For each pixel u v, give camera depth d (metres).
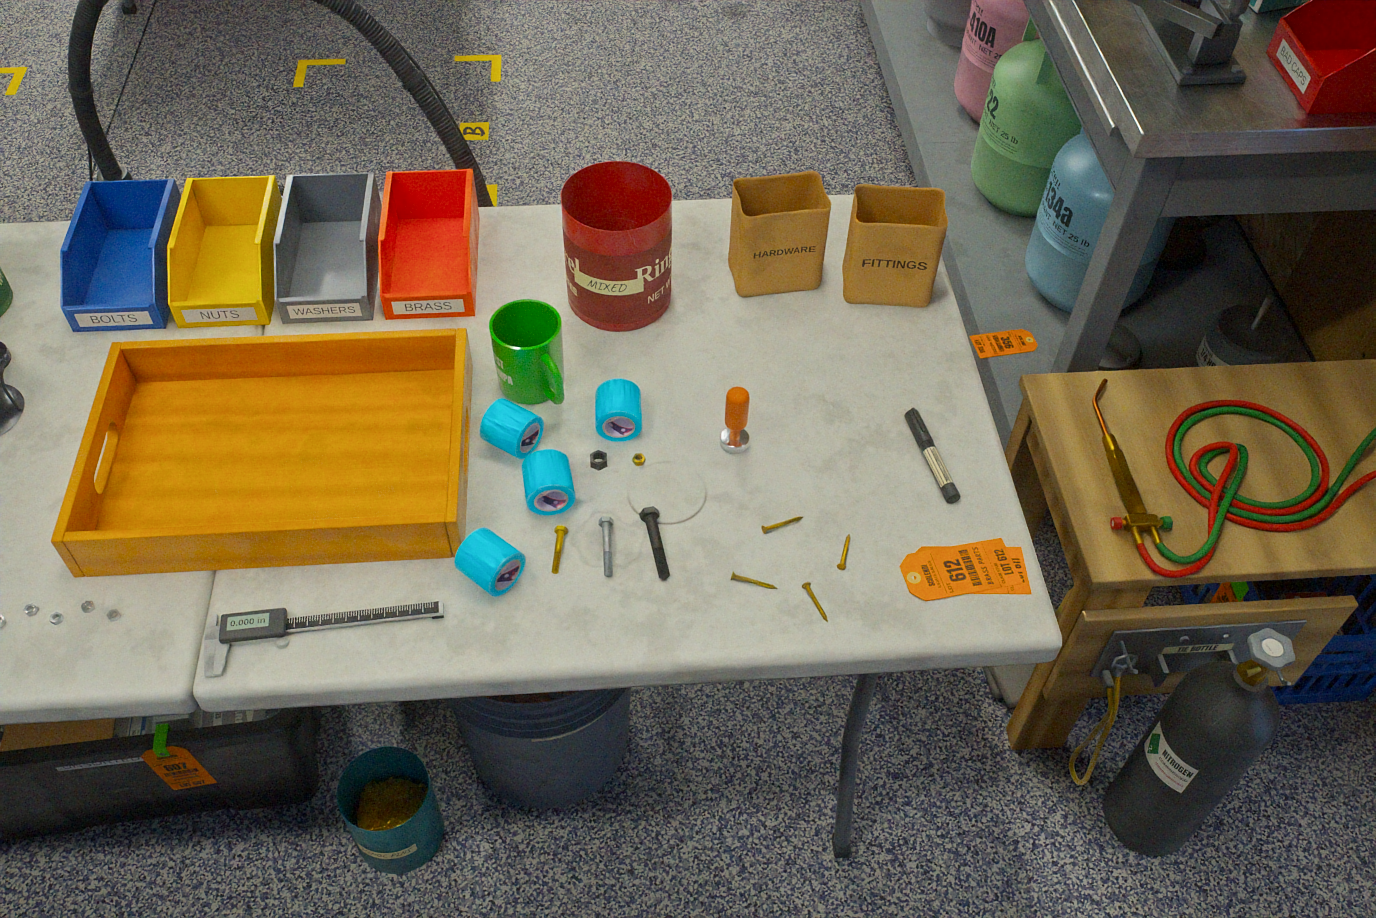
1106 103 1.619
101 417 1.321
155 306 1.463
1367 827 1.896
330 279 1.548
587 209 1.500
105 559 1.240
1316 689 2.005
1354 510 1.655
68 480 1.341
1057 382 1.796
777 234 1.476
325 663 1.203
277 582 1.262
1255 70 1.610
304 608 1.243
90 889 1.796
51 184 2.822
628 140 2.971
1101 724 1.742
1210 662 1.642
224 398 1.411
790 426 1.412
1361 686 2.020
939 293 1.560
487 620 1.238
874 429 1.412
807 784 1.922
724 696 2.018
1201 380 1.804
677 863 1.838
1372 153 1.619
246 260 1.568
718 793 1.910
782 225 1.467
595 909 1.792
